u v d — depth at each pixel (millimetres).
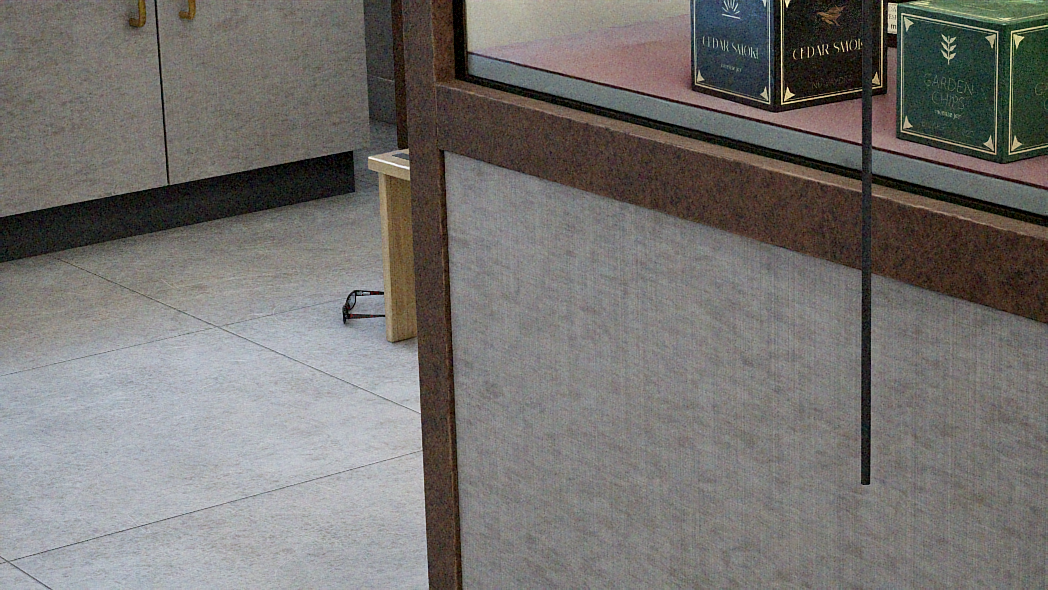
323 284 3810
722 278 1764
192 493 3002
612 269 1861
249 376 3408
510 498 2021
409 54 2008
